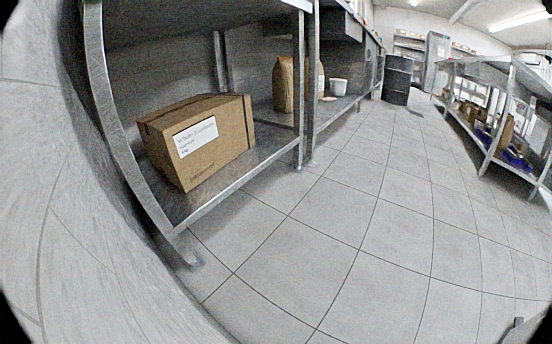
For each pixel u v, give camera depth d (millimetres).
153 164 600
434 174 814
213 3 364
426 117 1761
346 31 775
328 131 1322
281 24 960
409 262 437
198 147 491
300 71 641
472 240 407
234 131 607
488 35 1690
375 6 3867
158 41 617
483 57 575
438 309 261
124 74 548
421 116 1772
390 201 688
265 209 702
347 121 1507
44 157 55
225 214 680
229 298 400
